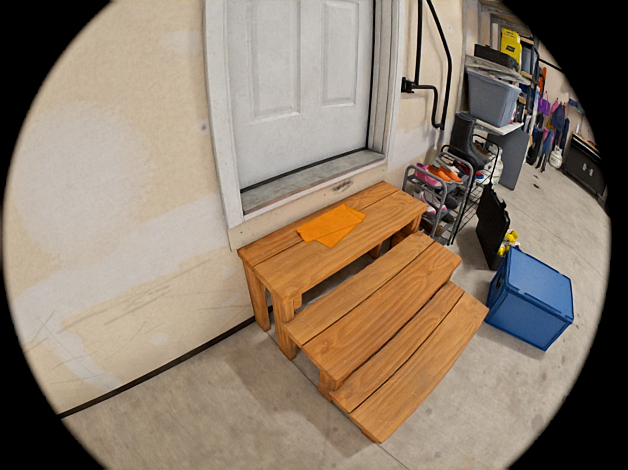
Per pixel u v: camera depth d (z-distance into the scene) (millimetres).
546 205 2450
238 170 1039
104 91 493
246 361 1246
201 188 869
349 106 1226
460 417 946
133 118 598
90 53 396
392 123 1288
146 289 898
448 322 1201
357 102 1243
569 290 1069
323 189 1246
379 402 929
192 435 914
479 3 1246
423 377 995
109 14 358
